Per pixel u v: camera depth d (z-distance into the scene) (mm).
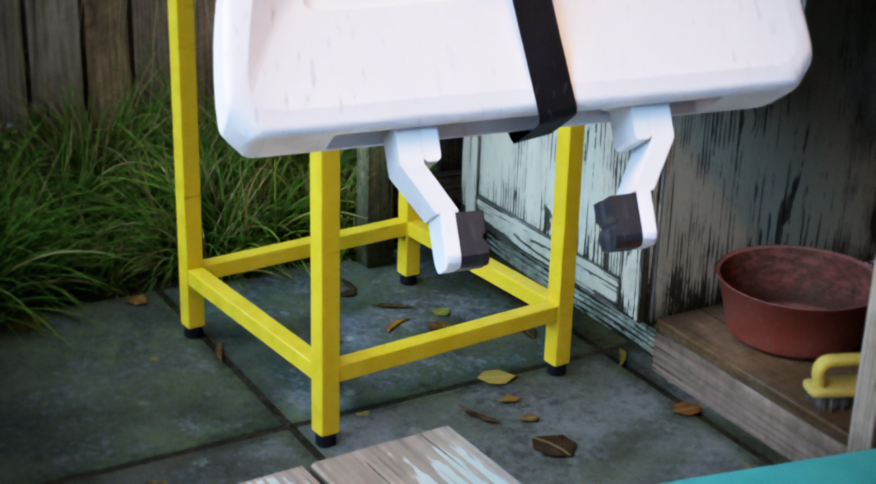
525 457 2280
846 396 2231
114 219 3075
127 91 3472
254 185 3110
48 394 2421
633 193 494
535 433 2351
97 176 3091
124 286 2809
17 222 2726
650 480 2228
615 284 2566
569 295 2486
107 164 3268
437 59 476
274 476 854
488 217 2904
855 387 2240
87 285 2811
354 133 497
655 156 497
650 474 2244
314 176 2132
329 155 2112
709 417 2420
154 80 3497
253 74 460
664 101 497
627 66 490
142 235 2897
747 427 2374
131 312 2727
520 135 517
